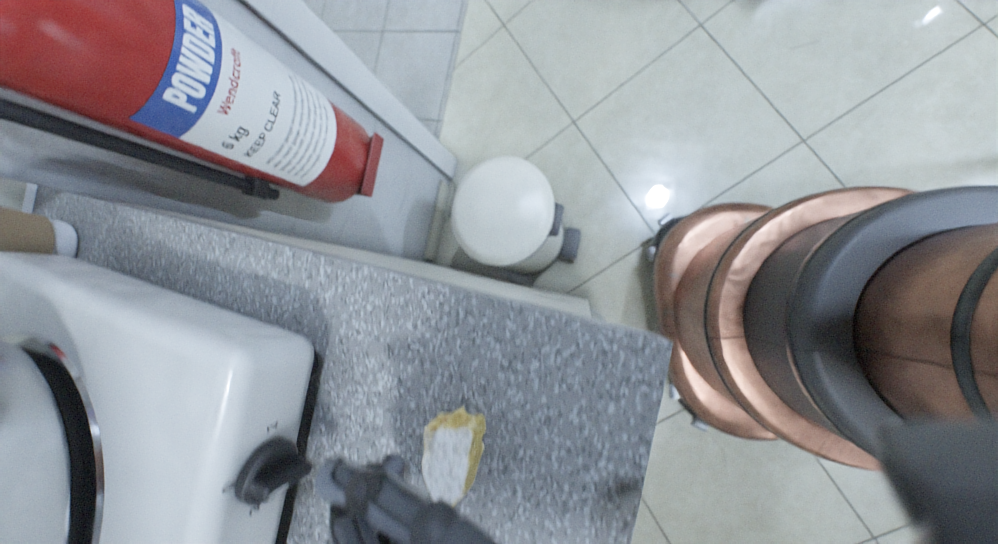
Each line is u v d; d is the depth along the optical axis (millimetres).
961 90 822
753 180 934
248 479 166
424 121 1241
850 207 472
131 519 169
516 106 1143
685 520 934
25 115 261
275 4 505
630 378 170
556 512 176
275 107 379
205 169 385
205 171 384
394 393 207
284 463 183
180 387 164
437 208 1131
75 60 246
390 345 210
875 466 449
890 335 309
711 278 538
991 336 233
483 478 188
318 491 123
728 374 505
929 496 52
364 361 214
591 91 1075
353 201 762
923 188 831
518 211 720
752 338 479
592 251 1045
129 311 185
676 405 956
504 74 1162
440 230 1185
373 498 114
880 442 63
